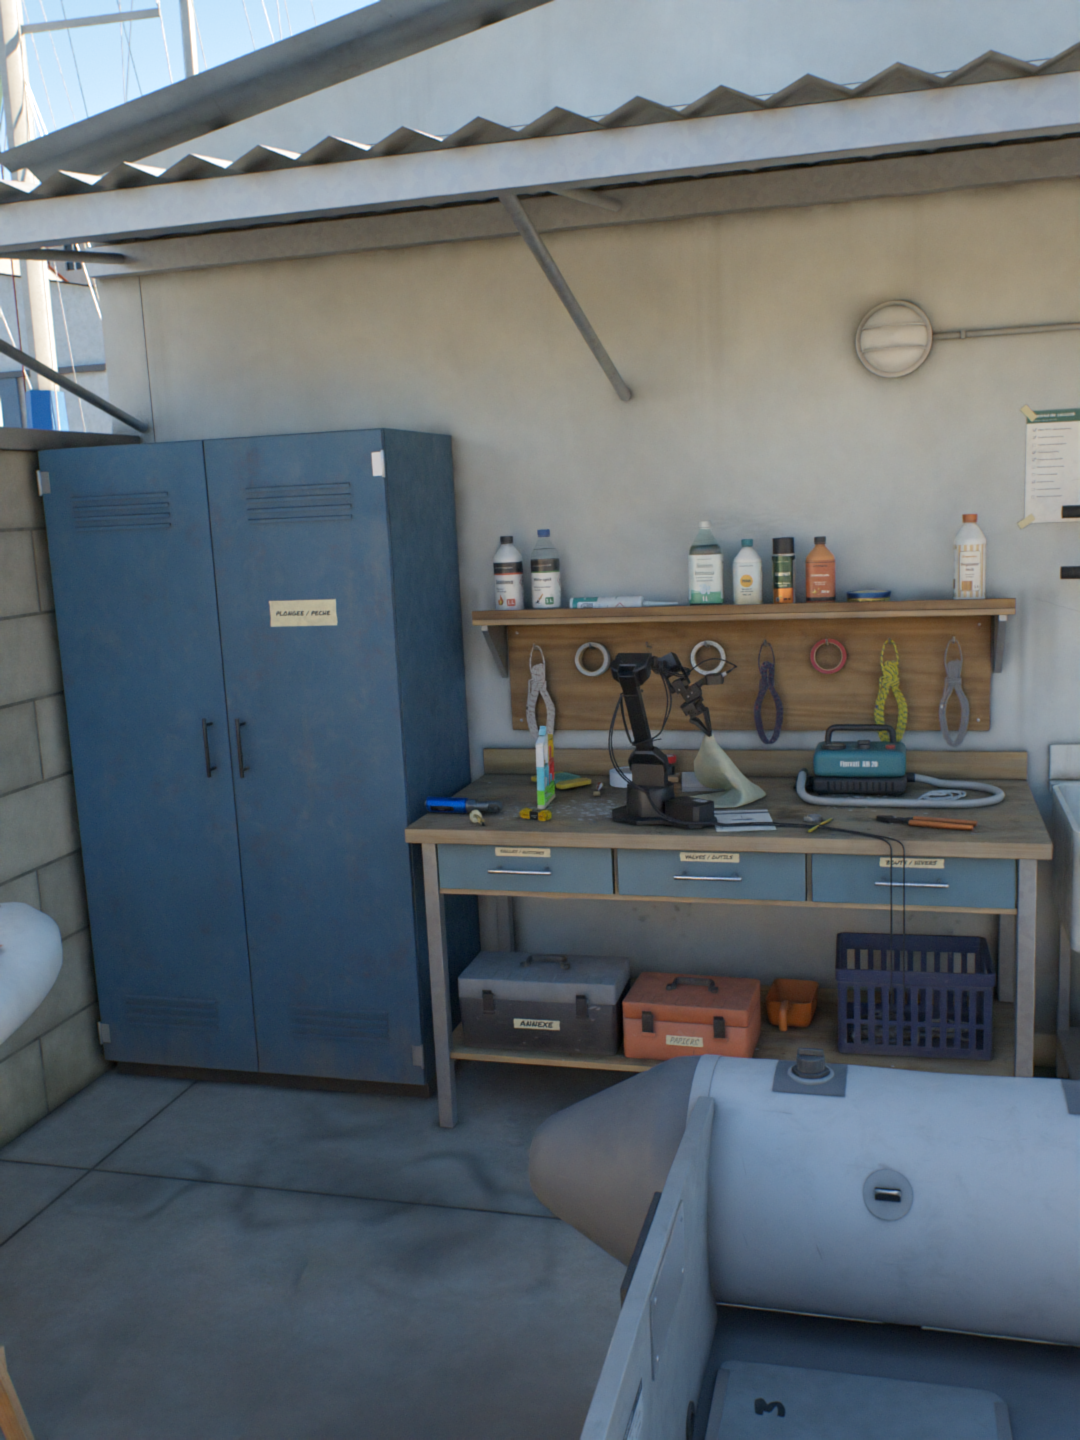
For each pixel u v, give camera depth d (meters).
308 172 2.662
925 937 3.612
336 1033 3.755
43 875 3.754
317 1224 3.130
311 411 4.023
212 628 3.629
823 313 3.583
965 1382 1.877
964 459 3.554
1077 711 3.592
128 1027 3.942
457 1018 3.976
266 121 3.898
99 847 3.855
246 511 3.540
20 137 6.488
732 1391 1.862
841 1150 1.919
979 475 3.551
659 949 4.036
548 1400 2.480
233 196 2.713
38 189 2.757
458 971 3.984
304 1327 2.736
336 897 3.677
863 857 3.145
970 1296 1.855
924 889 3.120
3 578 3.587
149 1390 2.561
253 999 3.808
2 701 3.583
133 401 4.175
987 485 3.550
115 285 4.120
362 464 3.429
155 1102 3.826
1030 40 3.336
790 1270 1.917
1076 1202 1.814
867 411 3.598
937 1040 3.467
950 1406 1.812
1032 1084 1.987
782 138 2.415
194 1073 3.968
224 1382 2.574
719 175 3.590
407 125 3.790
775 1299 1.964
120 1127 3.679
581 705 3.944
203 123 4.125
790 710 3.781
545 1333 2.680
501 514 3.922
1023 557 3.559
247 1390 2.548
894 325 3.455
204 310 4.056
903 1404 1.820
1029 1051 3.133
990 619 3.592
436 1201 3.209
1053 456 3.493
